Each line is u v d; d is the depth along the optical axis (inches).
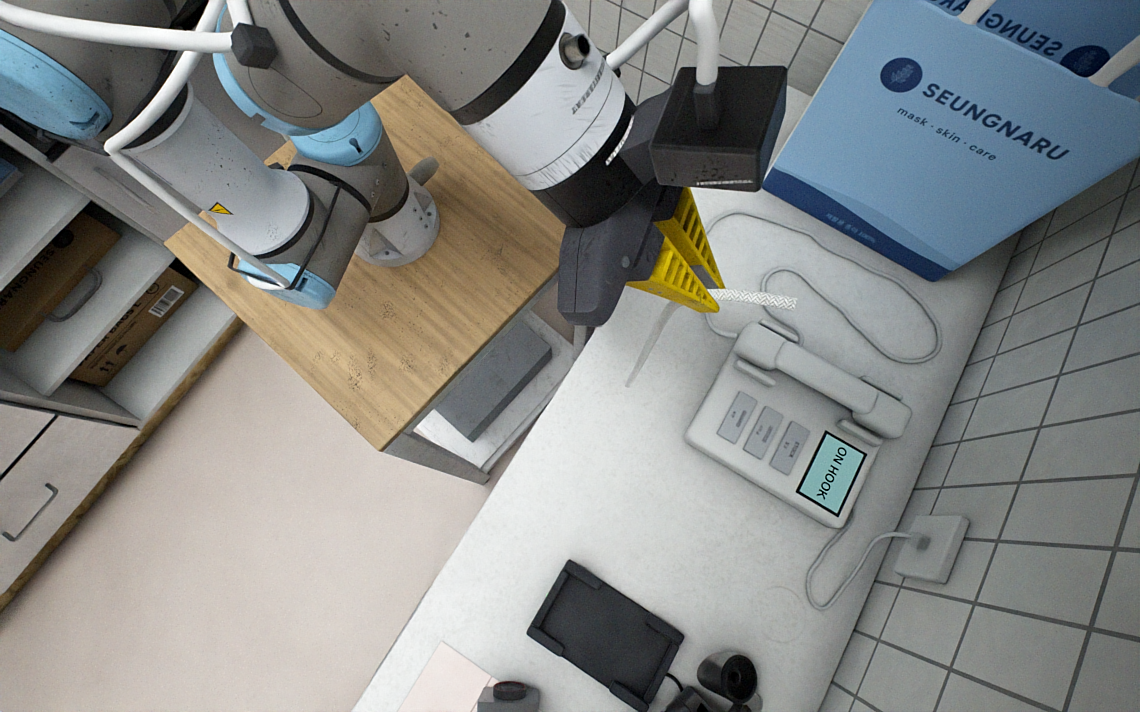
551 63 7.71
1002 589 17.46
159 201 43.85
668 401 26.02
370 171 21.86
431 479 59.44
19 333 46.22
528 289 27.72
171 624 55.13
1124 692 12.68
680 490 24.87
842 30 29.38
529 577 23.76
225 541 57.41
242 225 17.98
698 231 12.13
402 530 57.92
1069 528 16.43
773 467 23.76
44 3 11.45
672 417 25.81
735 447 24.03
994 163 20.89
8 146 41.42
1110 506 15.59
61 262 47.97
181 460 59.70
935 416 25.97
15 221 39.65
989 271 28.14
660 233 11.01
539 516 24.48
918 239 26.06
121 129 13.17
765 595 23.66
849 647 23.07
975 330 27.22
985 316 27.44
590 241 9.84
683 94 8.11
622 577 23.80
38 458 46.42
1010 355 23.95
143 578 56.31
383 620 55.46
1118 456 16.24
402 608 55.79
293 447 60.23
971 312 27.48
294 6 7.45
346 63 8.03
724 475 25.08
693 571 23.90
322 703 53.33
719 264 28.07
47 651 54.32
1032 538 17.48
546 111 8.04
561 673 22.72
